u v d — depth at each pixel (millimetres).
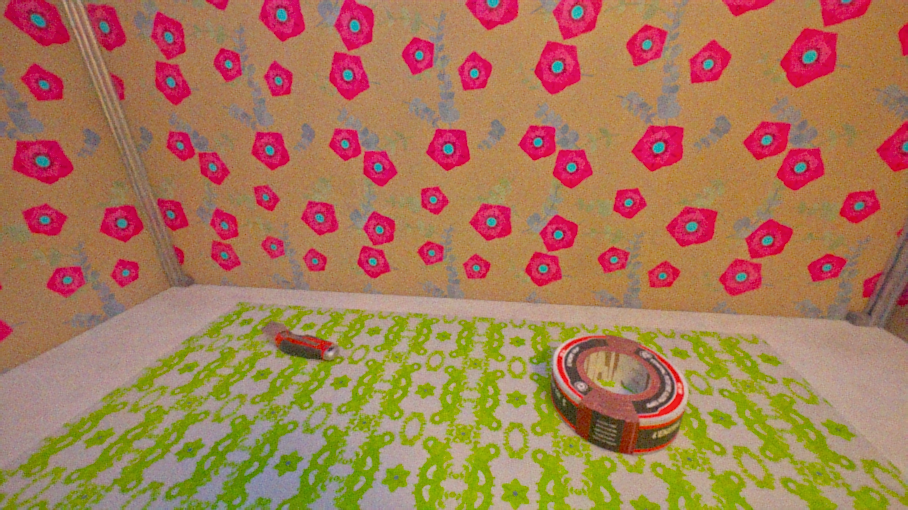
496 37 490
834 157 485
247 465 355
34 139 517
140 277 671
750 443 365
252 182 631
